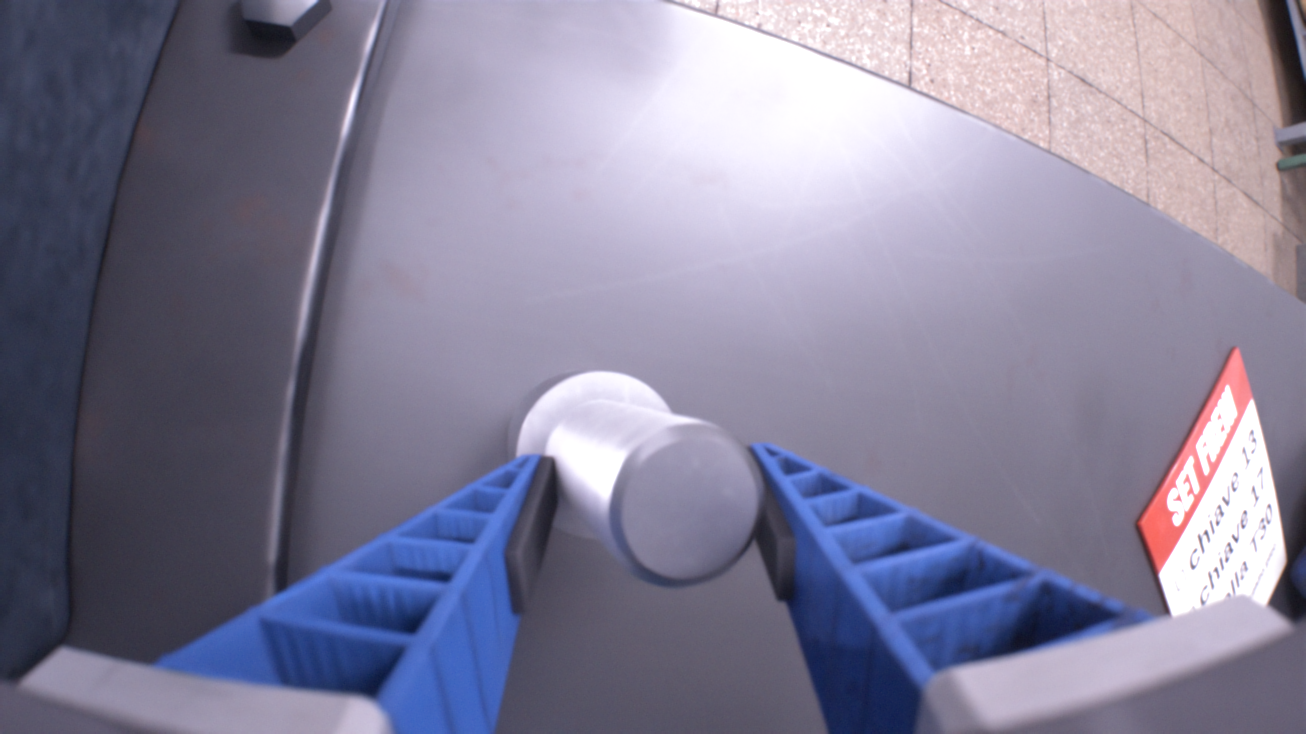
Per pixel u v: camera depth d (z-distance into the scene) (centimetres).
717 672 14.2
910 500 15.9
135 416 9.9
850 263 15.5
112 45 8.0
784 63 15.2
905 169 16.2
